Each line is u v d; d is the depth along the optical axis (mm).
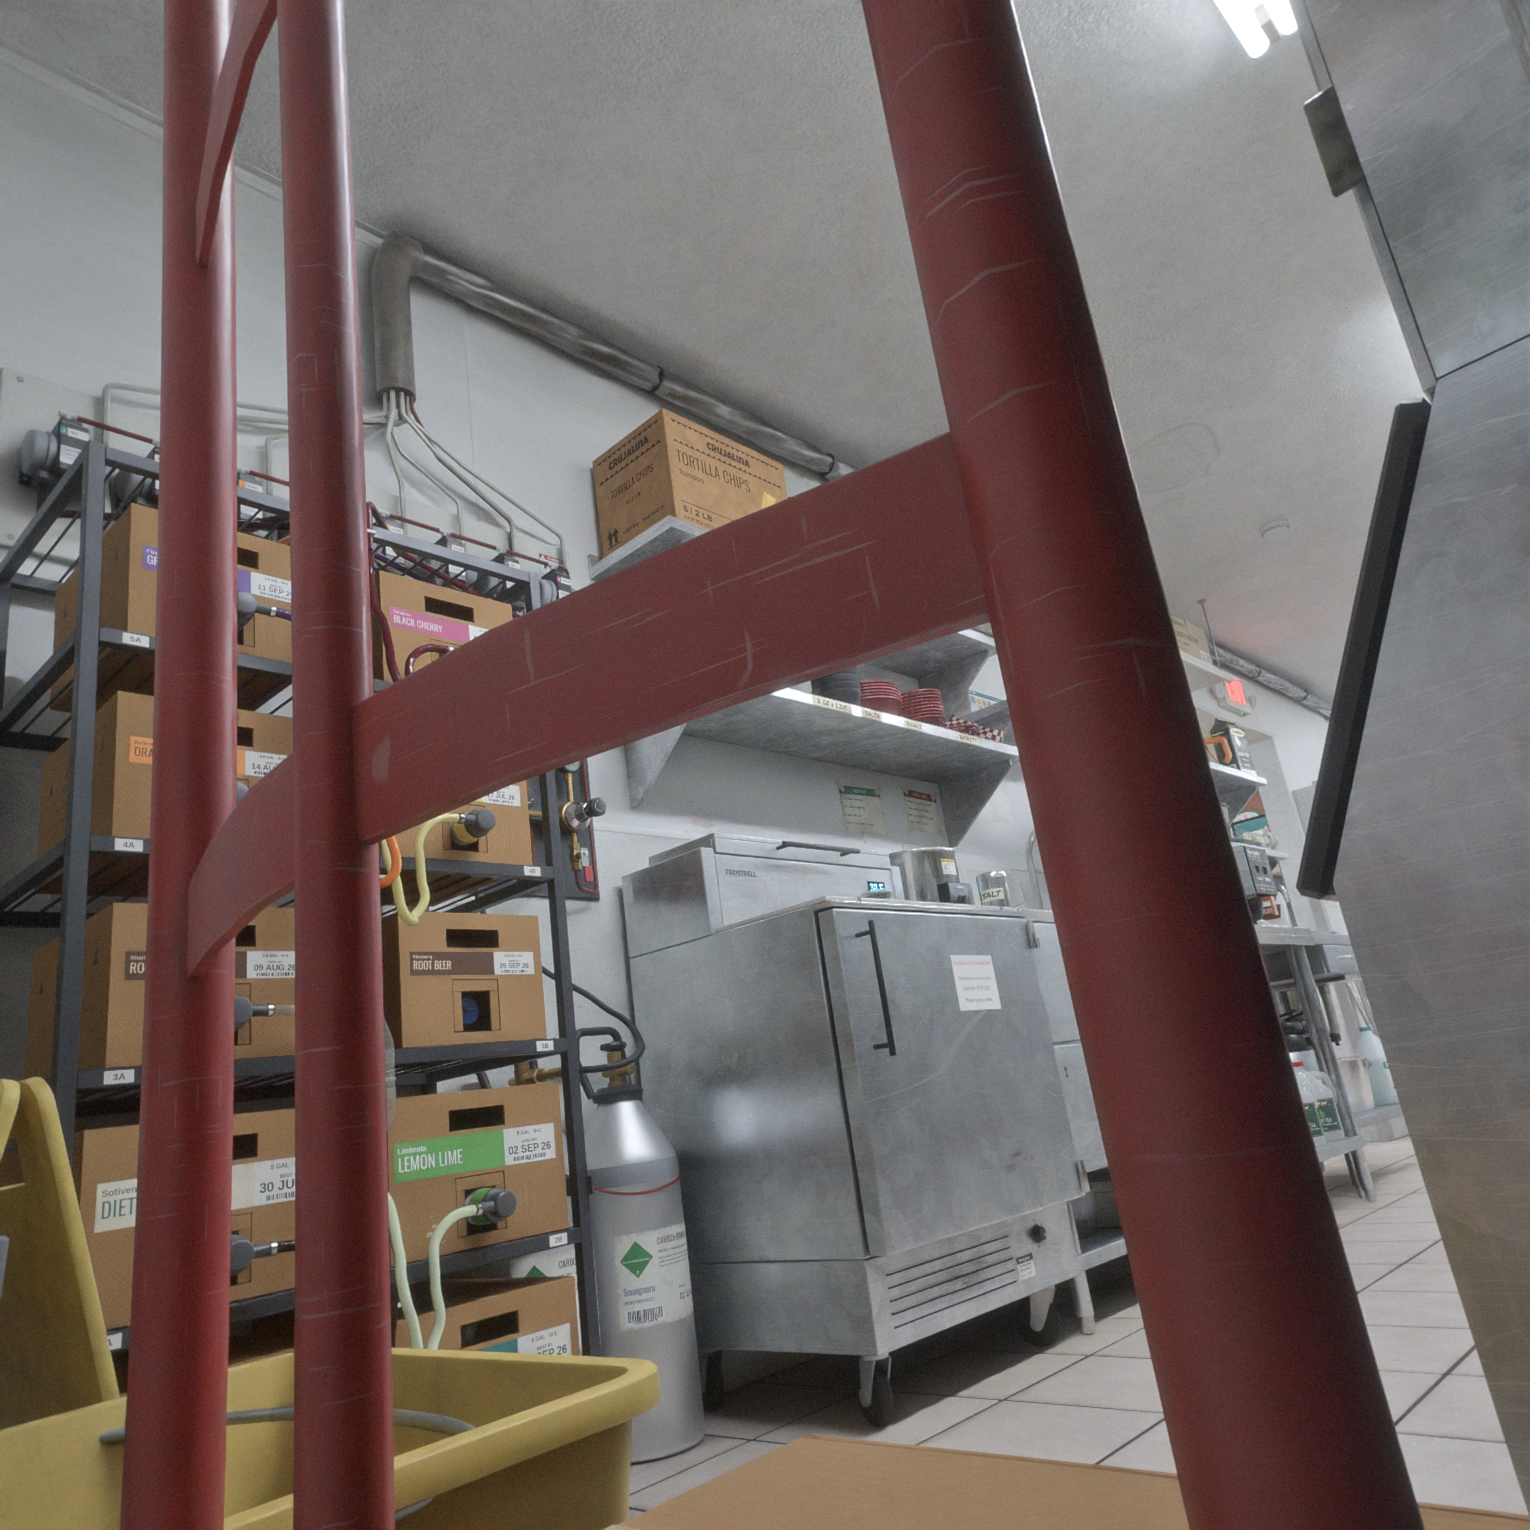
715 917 2267
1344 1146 3582
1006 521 161
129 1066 1305
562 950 1772
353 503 270
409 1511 463
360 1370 212
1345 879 885
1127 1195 140
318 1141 222
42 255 1980
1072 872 147
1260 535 4646
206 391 433
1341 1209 3597
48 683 1507
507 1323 1613
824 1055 2006
